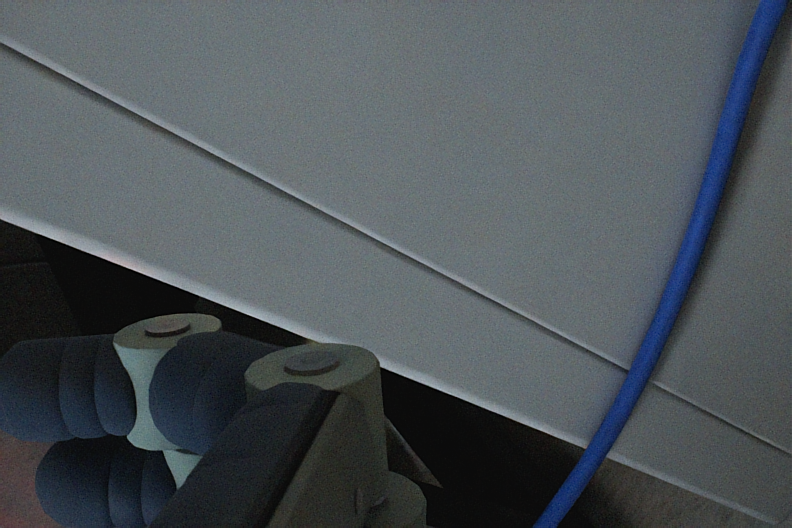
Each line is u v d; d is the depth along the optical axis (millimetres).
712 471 444
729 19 307
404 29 251
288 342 955
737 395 423
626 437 397
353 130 258
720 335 394
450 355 321
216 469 70
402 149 269
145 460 111
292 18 234
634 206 329
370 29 246
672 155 326
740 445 445
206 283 259
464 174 285
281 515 65
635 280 350
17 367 103
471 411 644
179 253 250
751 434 446
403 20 249
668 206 338
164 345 100
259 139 245
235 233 255
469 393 335
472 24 260
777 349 420
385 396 669
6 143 215
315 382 86
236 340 99
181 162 238
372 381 88
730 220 359
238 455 72
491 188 293
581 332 349
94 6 210
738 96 317
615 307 352
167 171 237
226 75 233
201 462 75
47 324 1174
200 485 68
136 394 102
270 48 235
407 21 250
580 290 337
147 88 225
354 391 86
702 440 427
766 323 405
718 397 416
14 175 220
